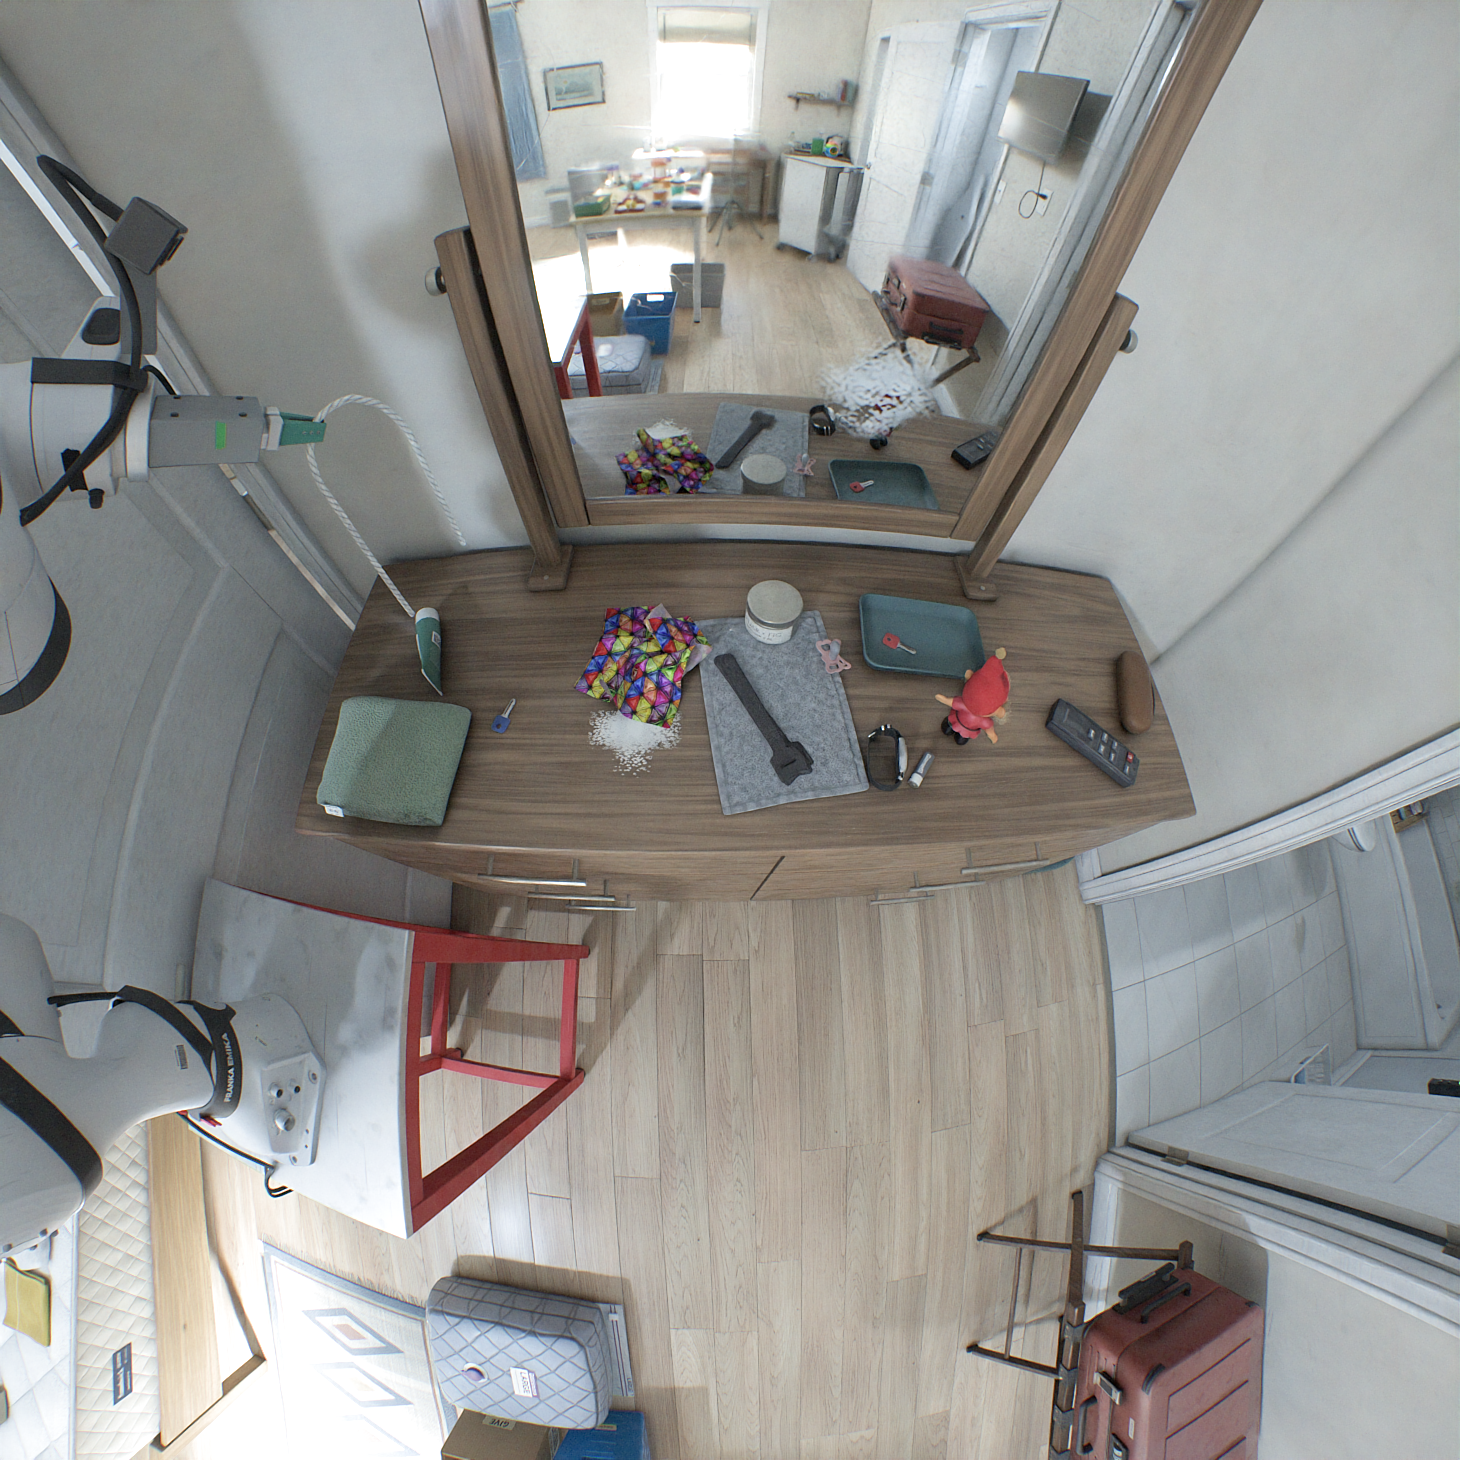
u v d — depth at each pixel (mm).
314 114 133
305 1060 355
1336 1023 1017
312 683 762
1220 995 1169
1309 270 189
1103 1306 621
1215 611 849
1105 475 594
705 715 619
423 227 284
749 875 780
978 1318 731
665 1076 1121
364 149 183
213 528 467
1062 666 685
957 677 647
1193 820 934
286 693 685
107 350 89
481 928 1257
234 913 423
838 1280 843
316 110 131
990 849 690
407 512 651
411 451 552
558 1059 1119
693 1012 1201
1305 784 600
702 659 641
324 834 523
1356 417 314
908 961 1275
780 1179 1000
